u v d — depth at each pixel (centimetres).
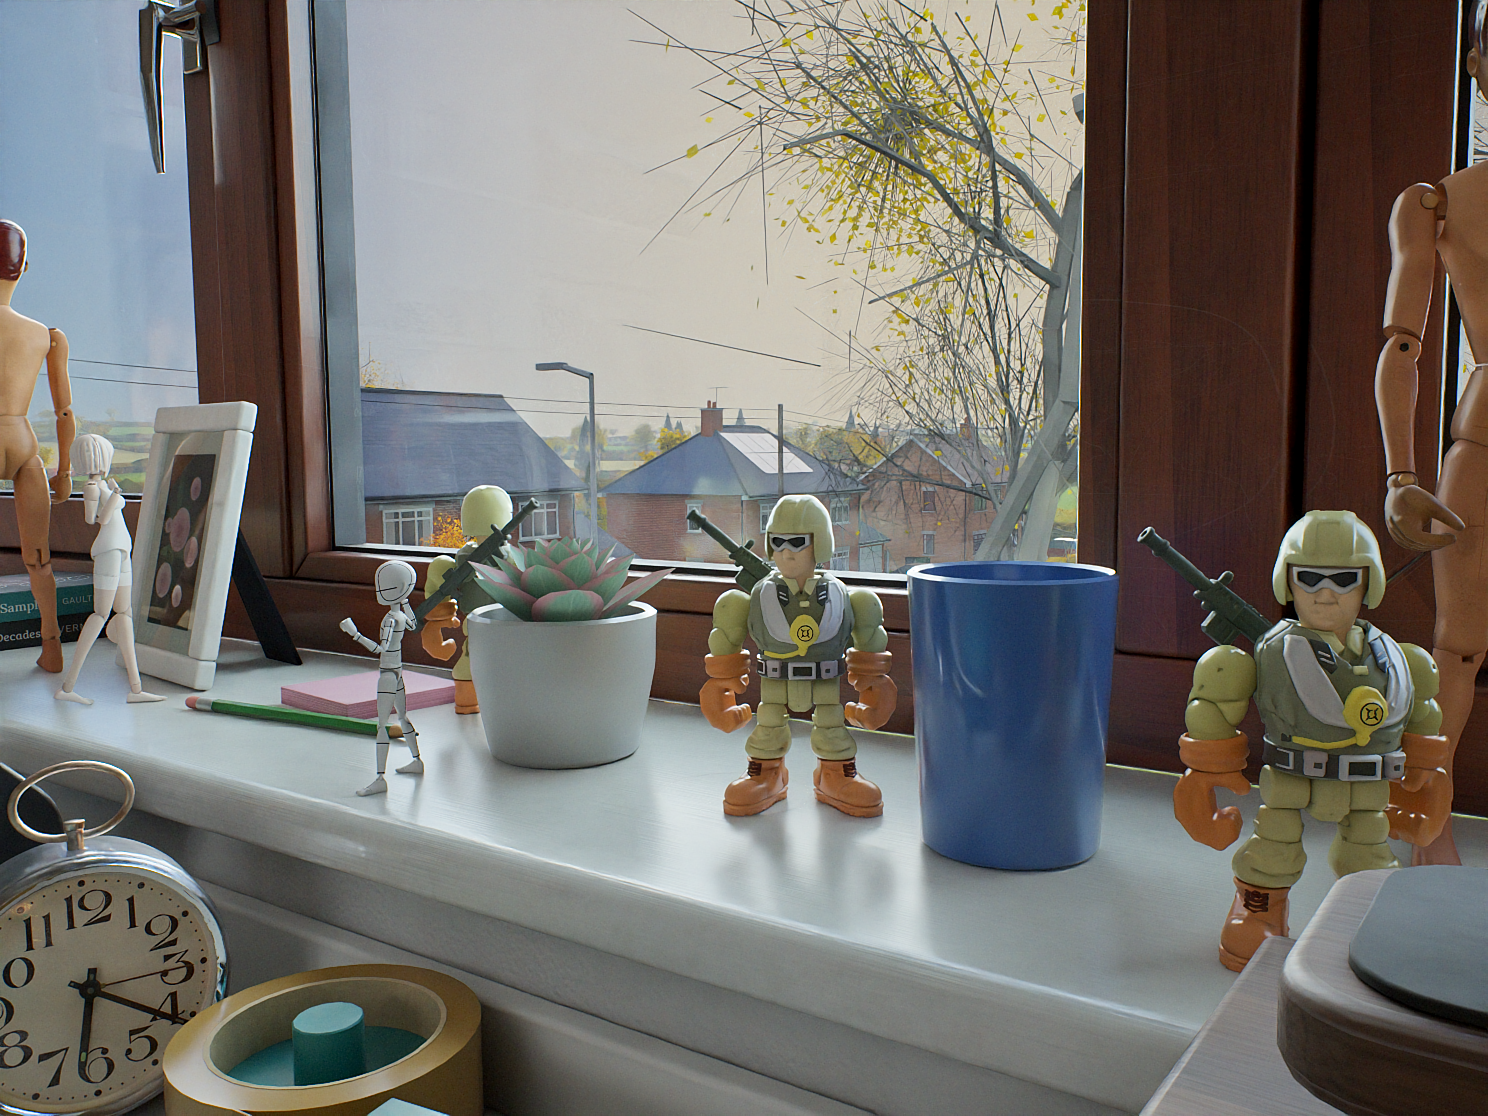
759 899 38.4
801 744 58.6
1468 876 17.1
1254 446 49.6
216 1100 36.7
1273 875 33.7
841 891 39.0
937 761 41.7
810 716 63.1
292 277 86.0
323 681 70.5
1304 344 51.2
